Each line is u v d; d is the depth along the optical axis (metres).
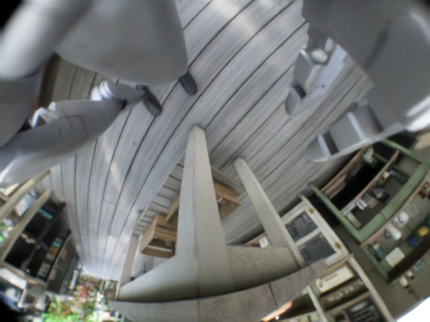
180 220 0.242
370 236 0.650
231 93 0.669
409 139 0.784
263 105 0.746
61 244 0.814
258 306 0.088
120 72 0.081
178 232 0.223
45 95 0.342
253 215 1.473
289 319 0.781
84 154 0.629
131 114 0.602
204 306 0.066
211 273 0.144
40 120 0.086
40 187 0.608
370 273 0.657
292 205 1.585
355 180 1.256
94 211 0.926
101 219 1.006
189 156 0.435
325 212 1.402
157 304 0.095
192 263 0.148
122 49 0.058
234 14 0.425
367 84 0.762
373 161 1.013
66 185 0.697
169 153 0.795
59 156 0.113
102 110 0.215
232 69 0.594
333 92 0.770
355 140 0.052
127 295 0.325
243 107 0.730
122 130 0.636
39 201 0.517
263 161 1.009
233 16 0.431
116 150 0.688
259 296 0.099
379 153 1.092
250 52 0.554
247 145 0.891
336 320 0.596
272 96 0.722
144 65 0.091
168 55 0.098
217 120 0.745
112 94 0.253
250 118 0.780
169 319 0.071
